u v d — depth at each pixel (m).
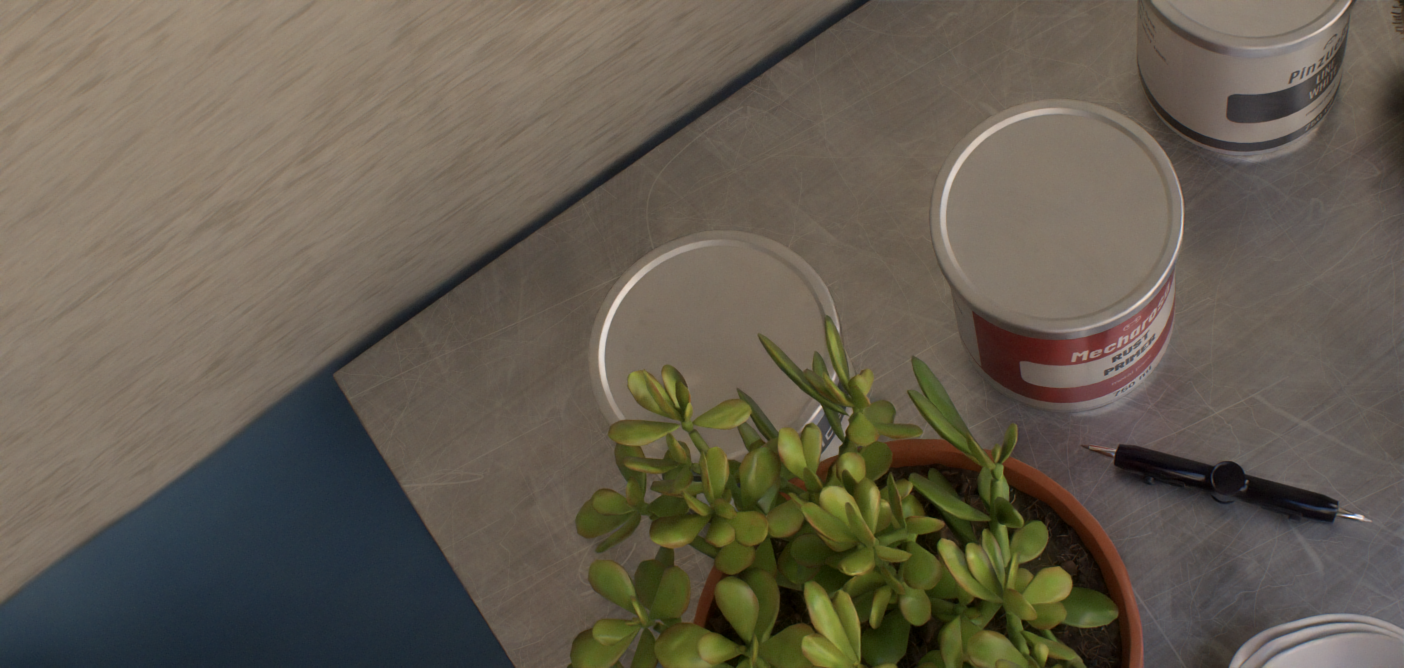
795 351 0.823
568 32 0.900
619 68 0.949
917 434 0.662
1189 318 0.910
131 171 0.794
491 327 0.982
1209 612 0.858
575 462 0.947
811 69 0.998
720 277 0.842
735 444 0.813
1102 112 0.832
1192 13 0.842
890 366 0.932
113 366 0.895
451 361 0.980
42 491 0.940
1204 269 0.917
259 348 0.957
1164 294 0.839
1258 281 0.910
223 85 0.787
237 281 0.901
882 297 0.946
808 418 0.809
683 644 0.630
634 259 0.980
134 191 0.805
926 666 0.610
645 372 0.632
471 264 1.013
